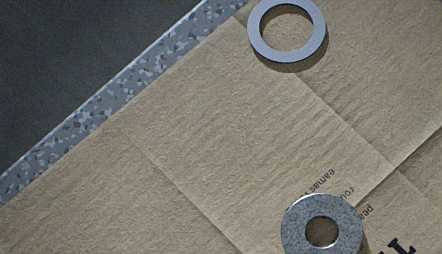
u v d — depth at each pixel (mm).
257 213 387
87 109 406
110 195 389
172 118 400
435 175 392
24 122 1399
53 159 399
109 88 410
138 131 398
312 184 390
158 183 391
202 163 393
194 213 387
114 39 1442
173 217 386
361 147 396
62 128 404
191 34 418
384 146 396
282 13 416
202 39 417
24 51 1436
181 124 399
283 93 404
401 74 406
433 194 389
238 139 397
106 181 391
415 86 404
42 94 1414
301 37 412
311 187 390
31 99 1411
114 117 400
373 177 391
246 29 413
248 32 411
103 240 383
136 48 1437
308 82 405
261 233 384
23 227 385
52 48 1438
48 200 388
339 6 417
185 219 386
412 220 385
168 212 387
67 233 384
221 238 383
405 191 389
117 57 1433
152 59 414
